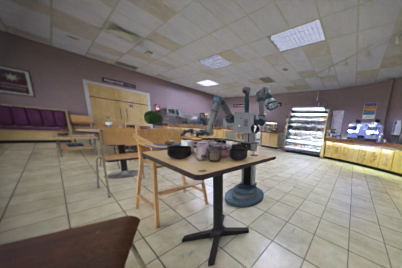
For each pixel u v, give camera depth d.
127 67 5.347
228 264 0.923
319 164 4.250
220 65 4.485
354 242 1.212
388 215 1.696
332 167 3.998
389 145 3.701
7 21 3.127
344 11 2.155
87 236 0.556
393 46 2.856
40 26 3.208
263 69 4.477
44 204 1.359
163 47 3.661
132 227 0.634
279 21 2.459
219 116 9.465
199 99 8.113
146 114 3.346
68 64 4.387
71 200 1.458
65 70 4.359
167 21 2.706
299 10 2.204
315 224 1.409
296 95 6.699
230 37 3.016
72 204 1.395
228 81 5.961
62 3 2.476
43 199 1.434
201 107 8.291
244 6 2.218
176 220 1.295
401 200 2.160
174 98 7.020
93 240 0.541
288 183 2.465
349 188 2.477
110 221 0.644
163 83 6.539
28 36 3.691
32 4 2.561
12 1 2.530
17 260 0.446
